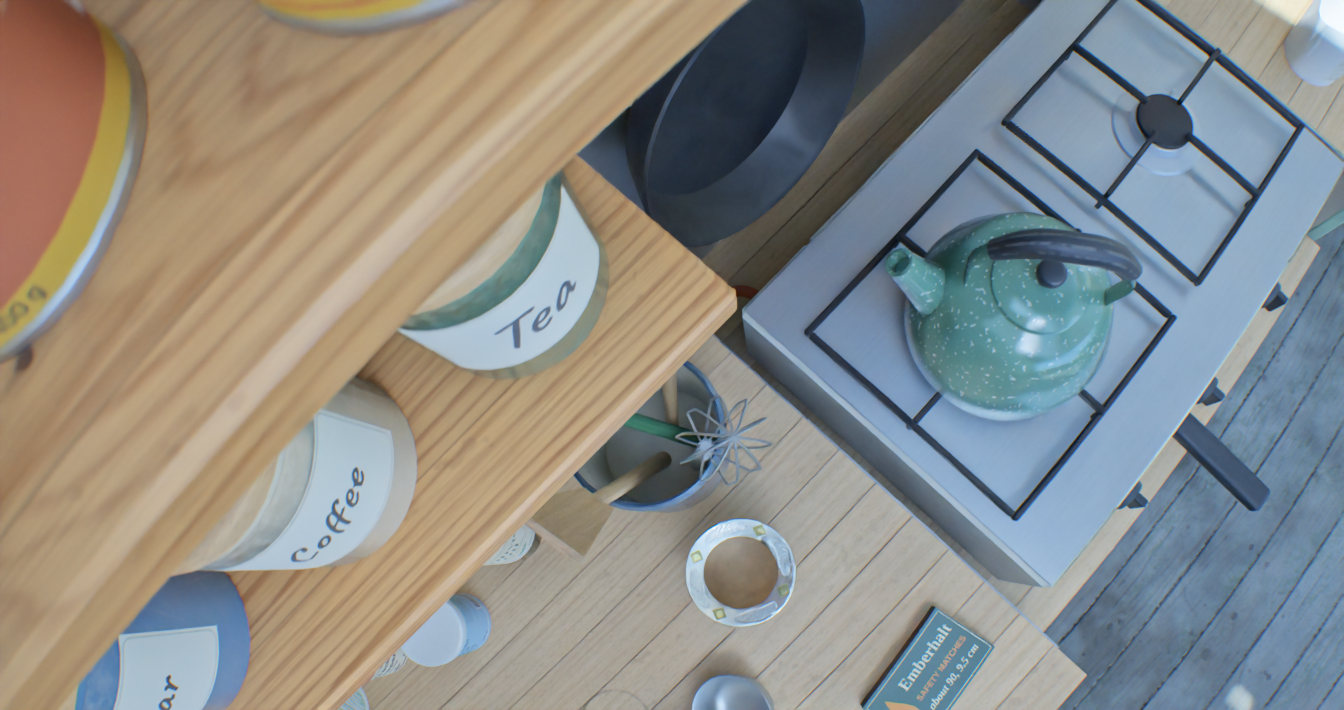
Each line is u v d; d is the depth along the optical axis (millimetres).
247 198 122
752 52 602
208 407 114
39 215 107
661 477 753
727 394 773
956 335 622
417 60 124
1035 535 683
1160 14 777
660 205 630
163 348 117
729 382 776
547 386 379
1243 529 1479
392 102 123
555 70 121
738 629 718
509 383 381
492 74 122
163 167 126
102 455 114
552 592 745
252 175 123
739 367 779
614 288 387
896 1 840
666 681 713
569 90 123
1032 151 772
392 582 364
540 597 745
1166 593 1471
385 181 119
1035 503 690
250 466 126
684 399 769
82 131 112
